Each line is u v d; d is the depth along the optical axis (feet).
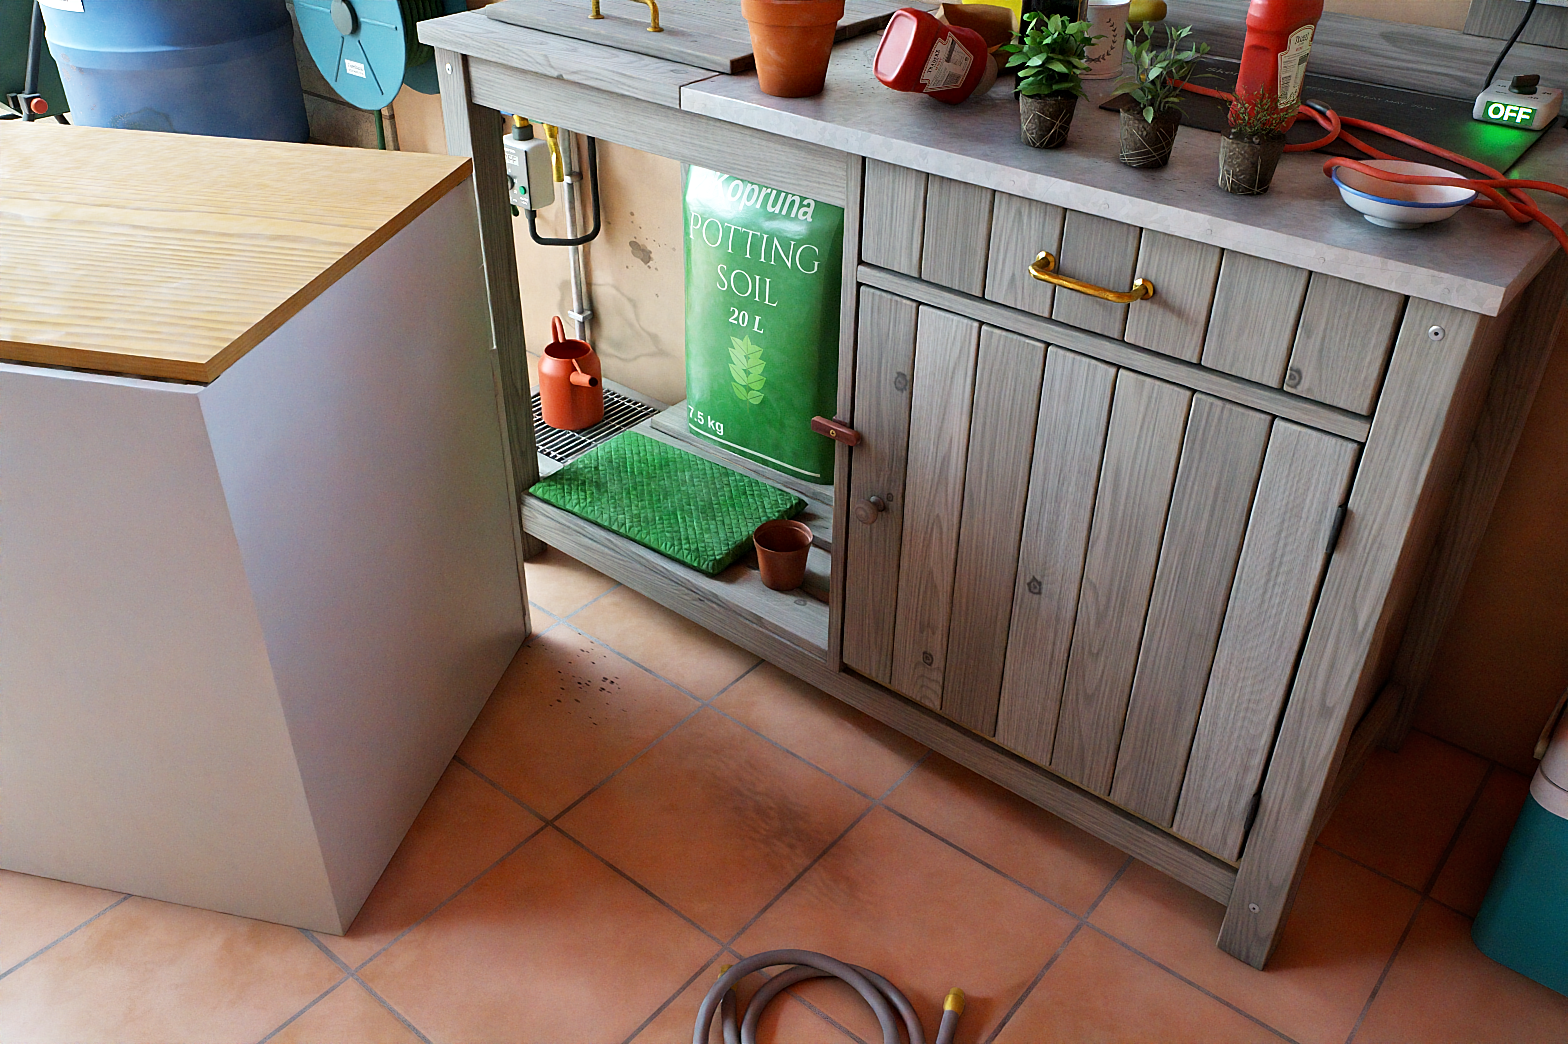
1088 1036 4.959
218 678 4.614
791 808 5.934
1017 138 4.569
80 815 5.258
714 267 7.081
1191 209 3.987
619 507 6.991
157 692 4.730
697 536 6.766
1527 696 5.979
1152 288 4.224
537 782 6.063
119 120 8.782
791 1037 4.950
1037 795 5.635
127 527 4.301
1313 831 4.854
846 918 5.418
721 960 5.240
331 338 4.633
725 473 7.287
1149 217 4.071
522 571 6.739
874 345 5.100
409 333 5.207
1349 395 3.964
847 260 5.003
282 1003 5.063
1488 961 5.254
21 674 4.847
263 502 4.344
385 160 5.511
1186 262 4.118
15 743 5.090
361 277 4.784
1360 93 4.974
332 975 5.172
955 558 5.316
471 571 6.116
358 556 5.029
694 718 6.434
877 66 4.649
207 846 5.182
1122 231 4.215
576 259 8.886
